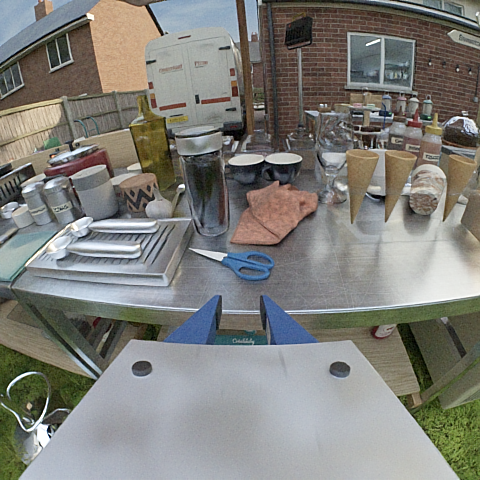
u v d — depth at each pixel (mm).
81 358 504
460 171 271
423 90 2833
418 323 860
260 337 569
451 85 2661
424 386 748
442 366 650
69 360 726
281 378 57
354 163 295
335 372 56
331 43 2730
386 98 1747
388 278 276
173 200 533
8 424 668
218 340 573
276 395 51
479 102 2661
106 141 865
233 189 573
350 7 2374
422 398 508
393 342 683
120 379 54
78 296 302
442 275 262
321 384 53
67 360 725
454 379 401
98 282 326
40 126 3253
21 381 885
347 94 3116
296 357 67
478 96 2612
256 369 62
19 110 2737
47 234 459
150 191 508
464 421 547
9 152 2701
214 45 3976
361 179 303
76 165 615
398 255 310
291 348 72
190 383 55
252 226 411
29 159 933
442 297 233
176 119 4908
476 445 456
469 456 431
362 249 333
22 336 806
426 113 1736
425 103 1703
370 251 326
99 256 332
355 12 2403
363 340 716
